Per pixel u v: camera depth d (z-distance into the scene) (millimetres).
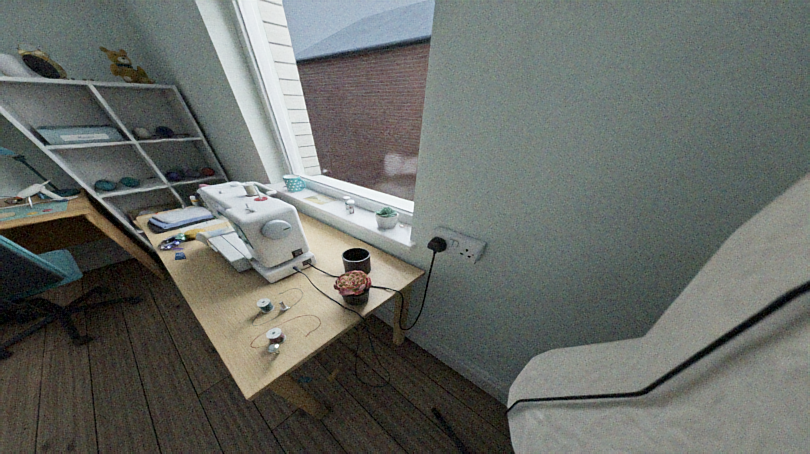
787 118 242
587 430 223
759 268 127
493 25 345
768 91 241
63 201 1254
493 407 965
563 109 349
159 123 1551
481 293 700
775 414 115
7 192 1302
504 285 623
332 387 1023
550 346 642
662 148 308
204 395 987
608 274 440
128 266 1750
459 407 963
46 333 1237
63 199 1256
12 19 1072
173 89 1316
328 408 952
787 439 111
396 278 742
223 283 708
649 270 395
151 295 1492
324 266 791
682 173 310
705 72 257
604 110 322
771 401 116
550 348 647
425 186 603
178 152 1695
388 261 822
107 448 831
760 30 226
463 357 1008
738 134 266
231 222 584
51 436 858
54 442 843
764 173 270
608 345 268
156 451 826
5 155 1085
